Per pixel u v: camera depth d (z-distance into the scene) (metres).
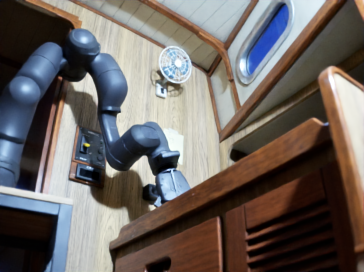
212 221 0.889
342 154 0.530
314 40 1.271
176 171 1.236
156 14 1.786
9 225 1.000
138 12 1.781
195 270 0.883
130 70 1.734
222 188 0.875
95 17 1.755
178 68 1.747
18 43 1.954
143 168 1.532
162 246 1.035
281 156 0.750
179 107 1.815
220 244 0.847
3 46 1.967
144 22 1.832
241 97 1.736
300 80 1.458
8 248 1.419
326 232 0.627
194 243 0.920
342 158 0.528
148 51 1.865
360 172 0.520
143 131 1.205
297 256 0.661
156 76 1.818
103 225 1.317
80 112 1.472
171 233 1.049
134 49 1.812
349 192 0.501
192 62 2.024
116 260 1.242
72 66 1.309
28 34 1.902
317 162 0.706
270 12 1.533
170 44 1.940
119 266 1.211
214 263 0.836
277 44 1.470
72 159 1.346
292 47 1.353
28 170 1.487
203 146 1.792
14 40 1.933
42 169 1.299
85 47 1.253
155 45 1.916
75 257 1.204
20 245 1.083
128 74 1.715
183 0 1.707
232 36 1.801
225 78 1.889
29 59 1.198
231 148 1.788
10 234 1.074
